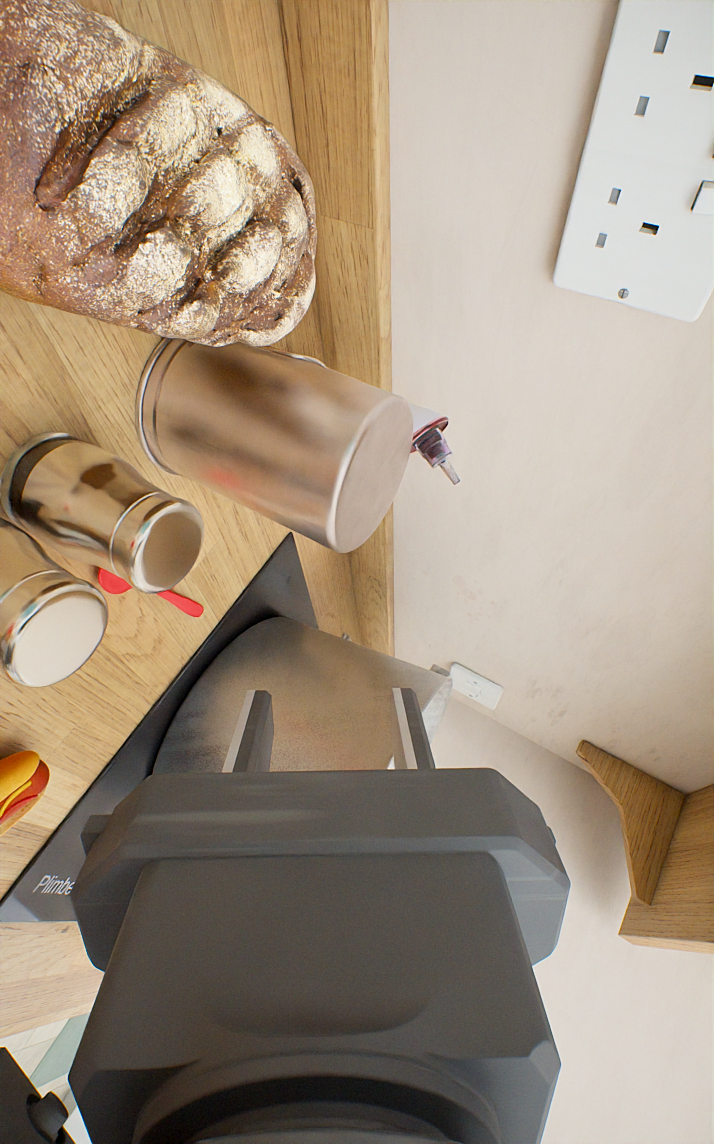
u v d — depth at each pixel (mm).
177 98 178
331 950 108
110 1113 96
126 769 494
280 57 318
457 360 441
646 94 256
